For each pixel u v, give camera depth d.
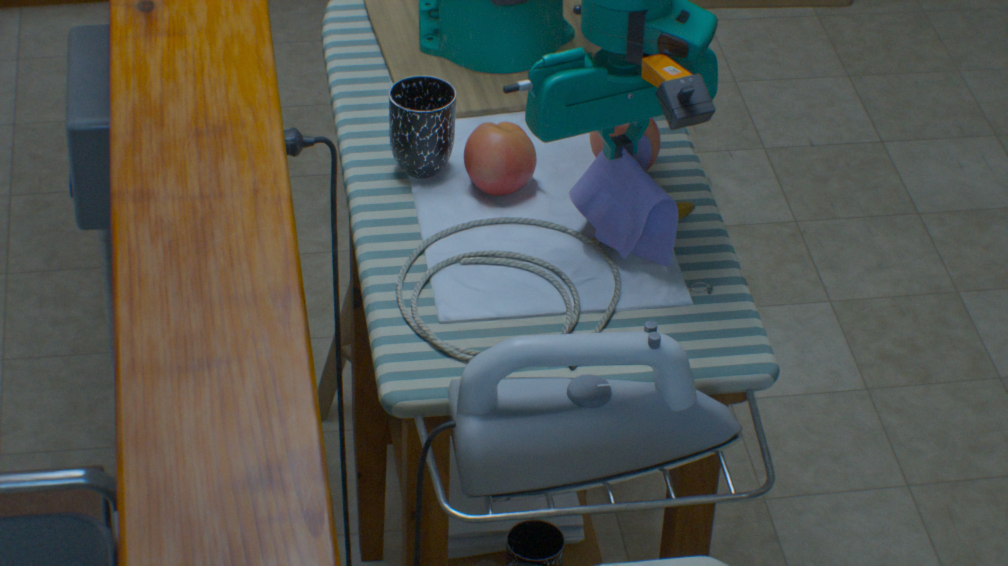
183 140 1.792
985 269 3.771
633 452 2.039
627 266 2.283
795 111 4.145
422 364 2.152
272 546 1.425
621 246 2.264
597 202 2.264
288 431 1.514
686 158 2.449
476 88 2.525
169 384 1.549
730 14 4.422
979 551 3.217
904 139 4.084
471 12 2.525
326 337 3.566
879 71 4.271
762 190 3.935
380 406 2.977
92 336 3.547
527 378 2.050
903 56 4.320
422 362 2.154
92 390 3.441
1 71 4.170
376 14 2.649
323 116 4.077
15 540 2.237
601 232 2.271
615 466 2.038
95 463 3.307
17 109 4.067
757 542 3.221
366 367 2.931
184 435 1.507
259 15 1.952
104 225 2.521
